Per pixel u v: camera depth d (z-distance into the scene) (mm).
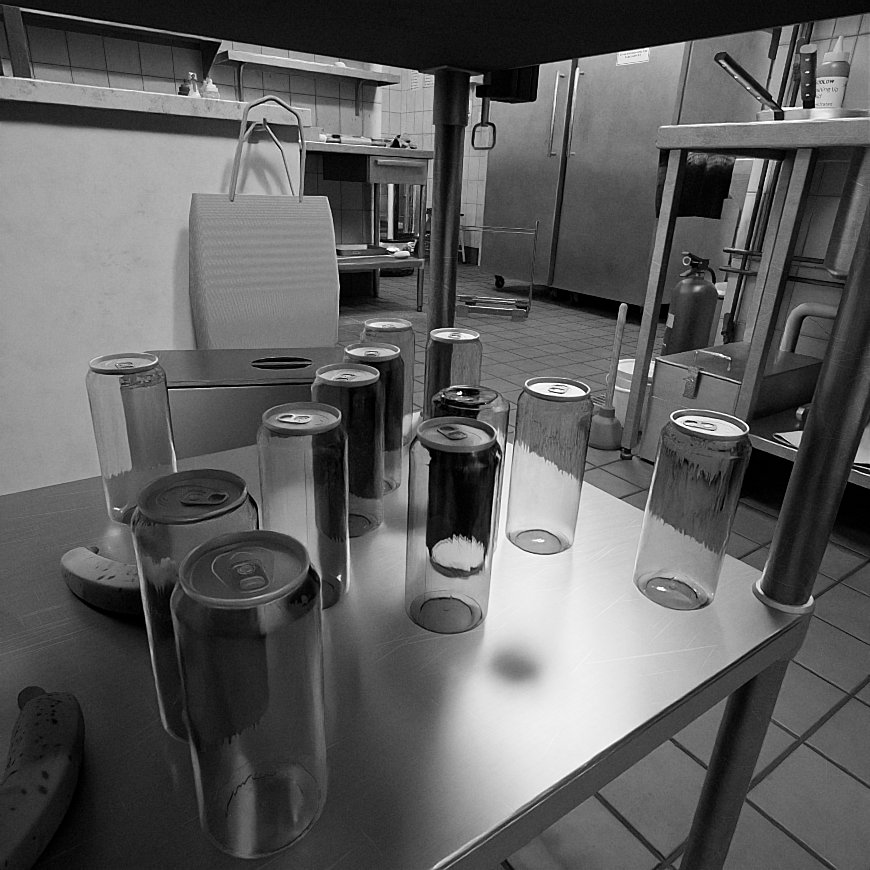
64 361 1204
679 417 501
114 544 571
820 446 474
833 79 1686
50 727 343
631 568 570
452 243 816
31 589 506
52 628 465
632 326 3632
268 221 1275
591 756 380
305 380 919
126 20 570
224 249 1239
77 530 590
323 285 1380
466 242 6029
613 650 468
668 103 3218
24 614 478
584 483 728
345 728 392
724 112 3433
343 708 407
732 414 1587
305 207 1316
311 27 564
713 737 922
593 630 488
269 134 1243
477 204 5804
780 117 1506
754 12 455
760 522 1531
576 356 2941
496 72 769
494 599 519
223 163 1250
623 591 537
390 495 681
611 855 753
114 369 537
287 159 1318
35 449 1225
